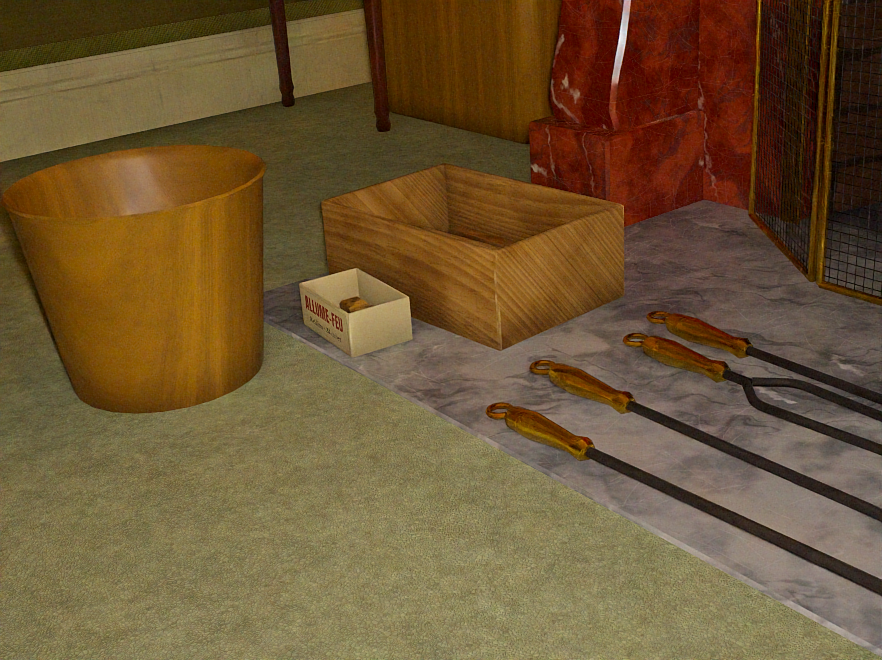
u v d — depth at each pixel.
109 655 0.828
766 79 1.463
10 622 0.872
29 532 0.985
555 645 0.805
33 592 0.905
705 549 0.889
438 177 1.515
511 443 1.059
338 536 0.947
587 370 1.185
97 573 0.922
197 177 1.295
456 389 1.166
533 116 1.996
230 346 1.183
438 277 1.281
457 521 0.955
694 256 1.460
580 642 0.806
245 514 0.987
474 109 2.097
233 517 0.984
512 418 1.066
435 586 0.876
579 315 1.312
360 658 0.806
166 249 1.094
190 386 1.171
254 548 0.939
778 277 1.377
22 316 1.442
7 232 1.765
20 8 2.132
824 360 1.169
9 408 1.207
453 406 1.133
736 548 0.887
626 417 1.089
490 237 1.452
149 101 2.309
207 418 1.155
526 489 0.993
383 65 2.131
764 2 1.484
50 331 1.391
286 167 1.995
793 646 0.787
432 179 1.509
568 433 1.024
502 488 0.997
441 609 0.850
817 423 1.019
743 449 0.988
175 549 0.946
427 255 1.283
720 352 1.202
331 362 1.256
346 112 2.346
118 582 0.909
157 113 2.326
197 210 1.092
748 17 1.510
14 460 1.103
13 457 1.109
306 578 0.897
